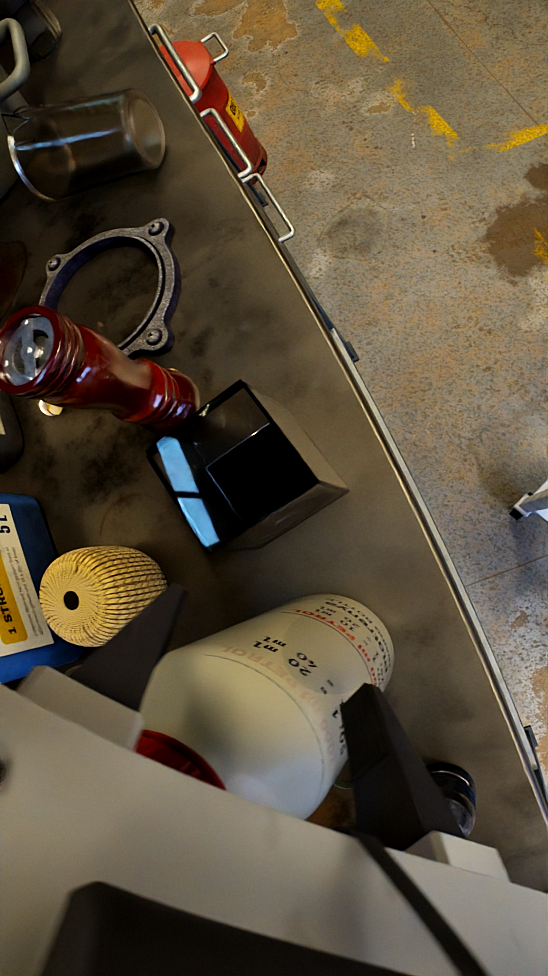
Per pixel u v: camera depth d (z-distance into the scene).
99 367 0.250
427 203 1.192
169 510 0.386
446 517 1.155
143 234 0.397
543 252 1.091
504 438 1.117
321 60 1.313
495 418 1.125
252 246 0.374
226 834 0.054
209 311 0.383
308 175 1.308
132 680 0.088
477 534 1.129
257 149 1.292
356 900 0.053
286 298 0.362
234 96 1.413
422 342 1.188
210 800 0.058
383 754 0.117
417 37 1.211
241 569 0.364
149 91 0.426
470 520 1.136
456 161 1.166
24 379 0.234
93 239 0.417
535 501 0.782
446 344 1.169
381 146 1.238
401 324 1.207
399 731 0.128
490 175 1.136
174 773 0.059
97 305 0.422
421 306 1.192
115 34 0.450
